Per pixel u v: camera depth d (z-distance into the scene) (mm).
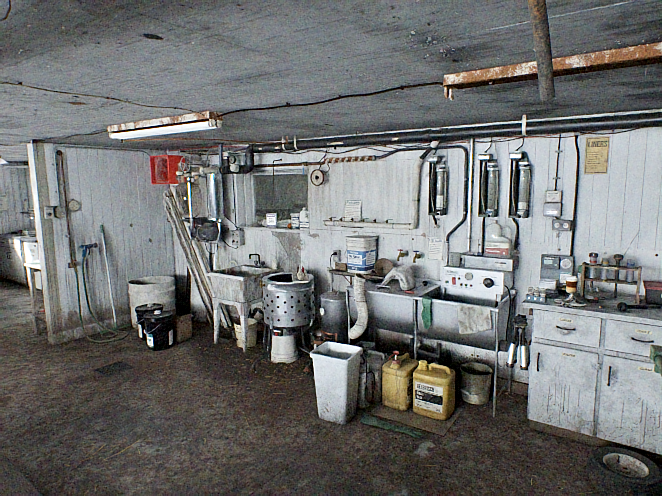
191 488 2662
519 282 3701
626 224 3227
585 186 3343
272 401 3714
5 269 8321
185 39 1468
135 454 3005
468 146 3795
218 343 5082
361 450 3020
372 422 3339
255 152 4845
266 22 1320
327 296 4200
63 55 1629
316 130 4042
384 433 3221
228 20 1301
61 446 3107
